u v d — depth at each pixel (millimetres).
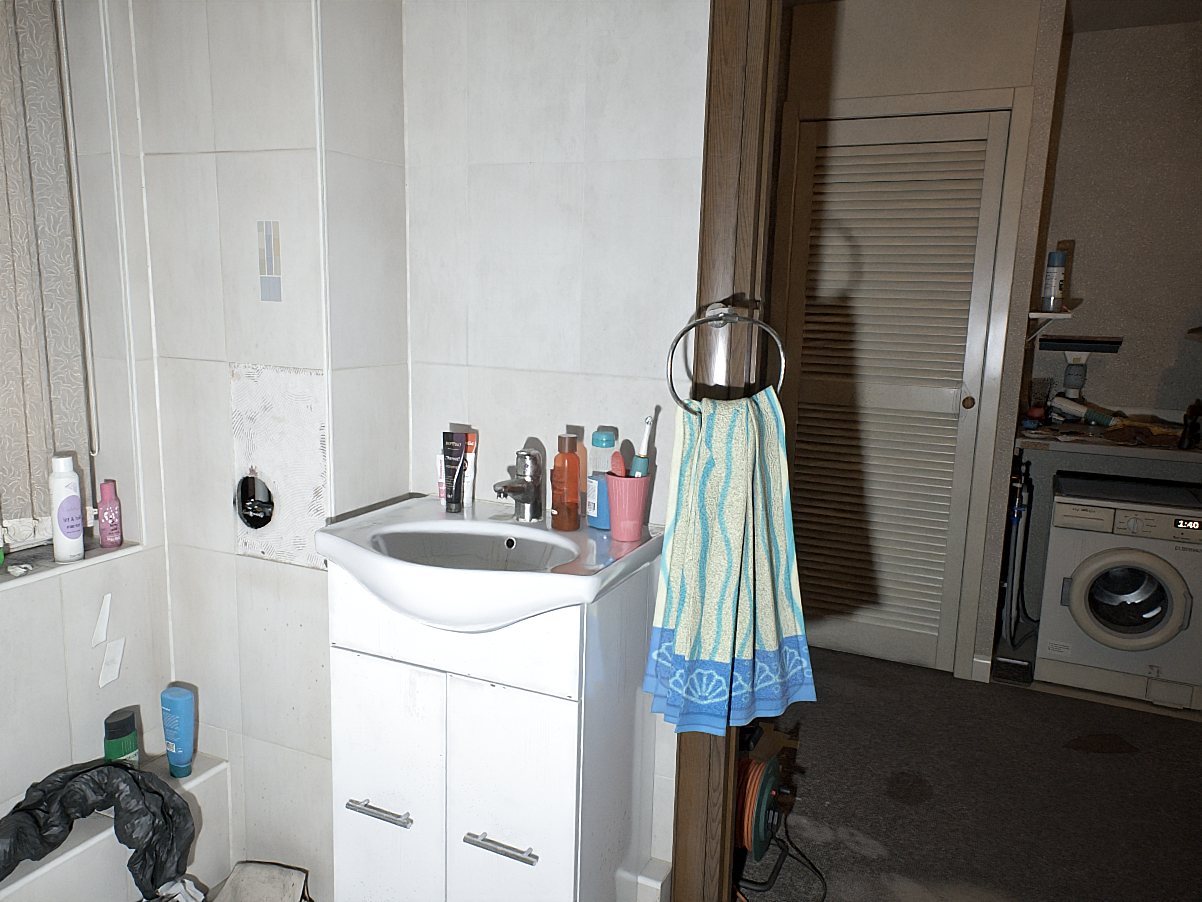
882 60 3256
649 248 1834
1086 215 3733
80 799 1889
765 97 1727
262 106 1843
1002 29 3092
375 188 1955
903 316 3376
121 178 1958
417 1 1968
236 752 2155
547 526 1890
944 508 3406
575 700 1608
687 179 1781
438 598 1586
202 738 2196
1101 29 3609
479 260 1999
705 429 1630
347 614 1797
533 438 2010
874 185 3344
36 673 1899
